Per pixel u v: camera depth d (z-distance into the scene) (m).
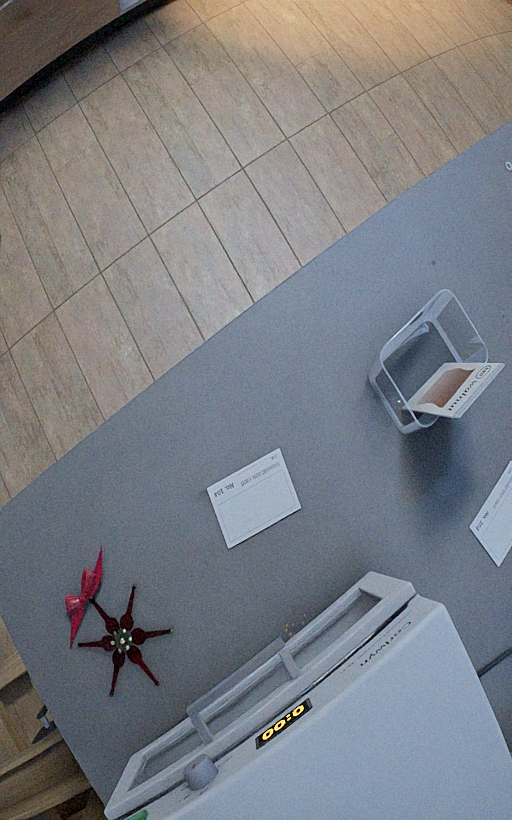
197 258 1.615
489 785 0.373
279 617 0.612
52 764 0.791
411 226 0.675
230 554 0.622
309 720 0.386
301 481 0.633
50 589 0.614
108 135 1.673
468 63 1.738
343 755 0.380
